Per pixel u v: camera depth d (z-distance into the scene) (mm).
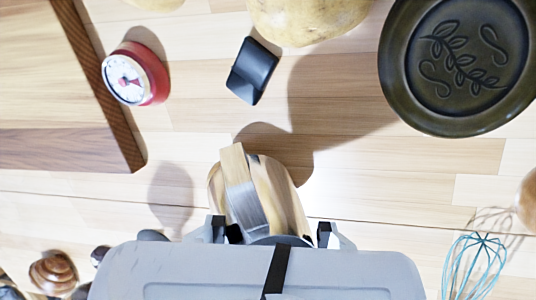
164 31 365
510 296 454
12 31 380
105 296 177
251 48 340
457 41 232
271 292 188
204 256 219
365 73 337
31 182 579
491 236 409
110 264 198
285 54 347
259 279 211
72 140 455
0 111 458
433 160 372
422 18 229
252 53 343
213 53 366
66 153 473
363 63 333
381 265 239
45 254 707
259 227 259
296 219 284
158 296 193
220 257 221
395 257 248
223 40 355
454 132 269
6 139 488
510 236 402
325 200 441
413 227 430
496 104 247
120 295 182
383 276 230
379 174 399
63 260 681
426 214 414
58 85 408
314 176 424
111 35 384
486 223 400
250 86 364
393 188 405
